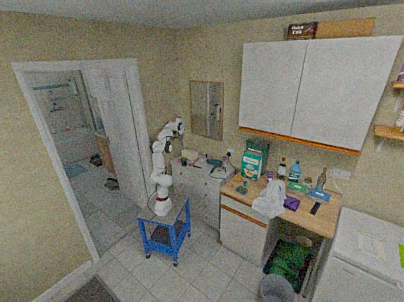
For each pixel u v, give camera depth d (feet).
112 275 6.977
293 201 5.652
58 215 5.950
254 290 6.457
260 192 6.071
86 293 6.448
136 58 6.605
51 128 14.564
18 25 4.266
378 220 5.386
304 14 5.054
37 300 6.077
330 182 6.198
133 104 7.186
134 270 7.128
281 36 5.539
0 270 5.161
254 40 6.006
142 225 6.740
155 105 7.754
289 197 5.815
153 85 7.431
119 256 7.636
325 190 6.278
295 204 5.591
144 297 6.326
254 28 5.881
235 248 7.266
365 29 3.923
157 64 7.323
